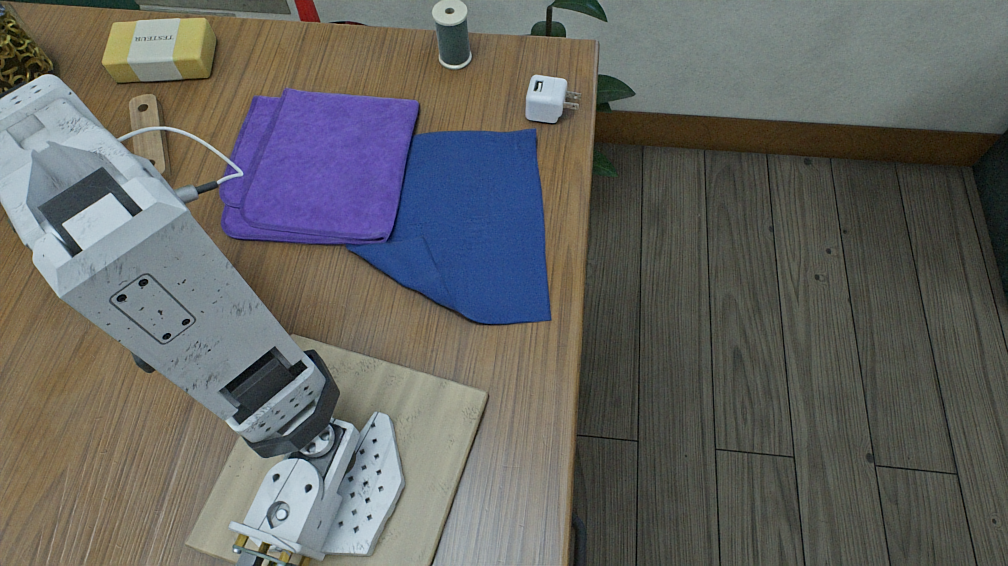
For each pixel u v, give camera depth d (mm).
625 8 1390
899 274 1562
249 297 304
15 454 477
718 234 1622
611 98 1221
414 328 516
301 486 379
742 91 1559
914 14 1335
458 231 555
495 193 572
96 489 464
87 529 452
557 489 458
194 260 268
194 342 296
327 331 516
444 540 444
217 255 275
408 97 626
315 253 549
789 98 1564
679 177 1703
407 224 559
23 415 490
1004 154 1575
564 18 1428
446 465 456
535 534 445
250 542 436
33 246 253
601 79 1243
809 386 1441
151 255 252
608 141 1753
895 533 1301
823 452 1375
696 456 1376
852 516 1317
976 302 1525
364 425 470
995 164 1604
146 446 477
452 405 476
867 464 1363
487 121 610
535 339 509
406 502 446
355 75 640
